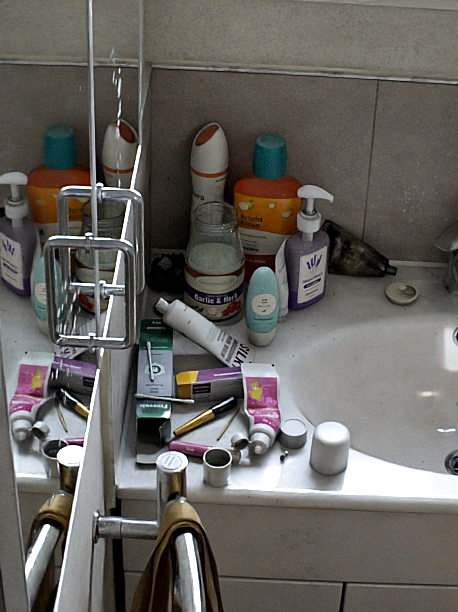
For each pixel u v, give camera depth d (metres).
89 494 1.415
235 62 1.805
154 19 1.772
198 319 1.757
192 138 1.867
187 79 1.813
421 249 1.960
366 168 1.883
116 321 1.521
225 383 1.708
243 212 1.854
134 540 1.667
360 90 1.811
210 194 1.856
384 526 1.634
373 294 1.914
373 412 1.867
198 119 1.849
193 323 1.751
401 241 1.953
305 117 1.840
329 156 1.875
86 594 1.421
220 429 1.681
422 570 1.679
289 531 1.645
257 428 1.638
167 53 1.801
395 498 1.594
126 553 1.682
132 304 1.060
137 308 1.798
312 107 1.830
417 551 1.658
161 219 1.949
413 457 1.835
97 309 1.106
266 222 1.857
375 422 1.863
